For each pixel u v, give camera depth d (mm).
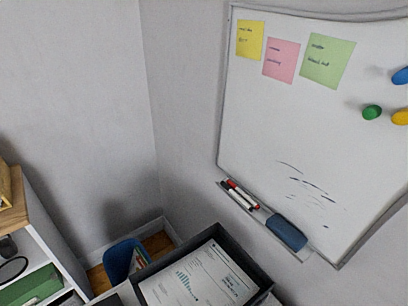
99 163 1117
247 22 474
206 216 1027
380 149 351
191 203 1121
